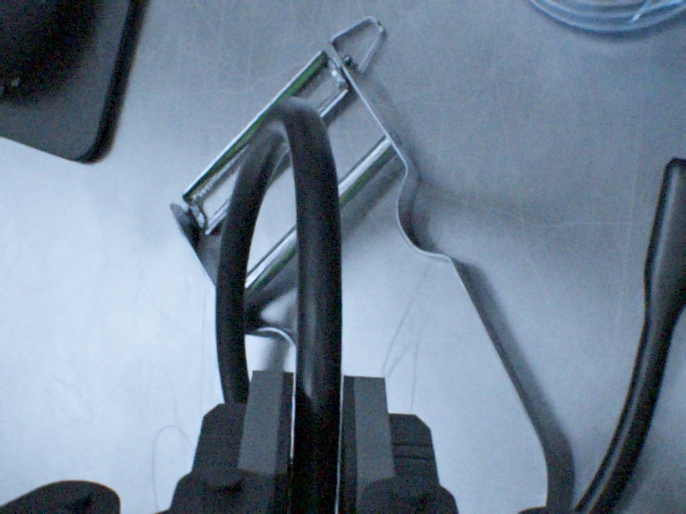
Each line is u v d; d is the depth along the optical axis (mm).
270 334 324
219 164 331
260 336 322
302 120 221
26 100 347
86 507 152
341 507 180
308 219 202
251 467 168
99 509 152
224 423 190
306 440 193
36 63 347
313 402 193
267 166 270
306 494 195
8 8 325
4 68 329
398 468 180
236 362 311
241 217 288
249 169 275
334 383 194
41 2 328
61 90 344
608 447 295
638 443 291
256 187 279
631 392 292
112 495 156
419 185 319
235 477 158
